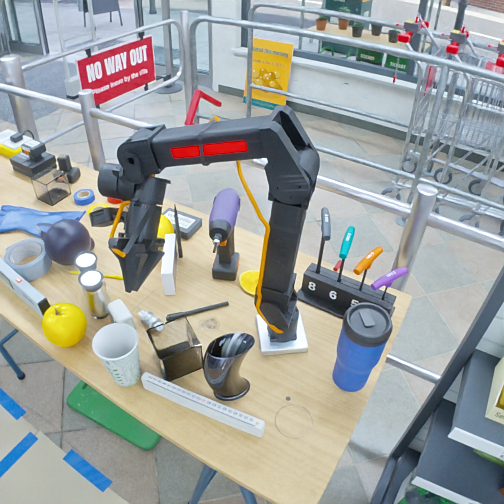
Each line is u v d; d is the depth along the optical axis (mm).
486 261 2173
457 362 940
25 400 1468
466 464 906
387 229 2368
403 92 3064
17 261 979
